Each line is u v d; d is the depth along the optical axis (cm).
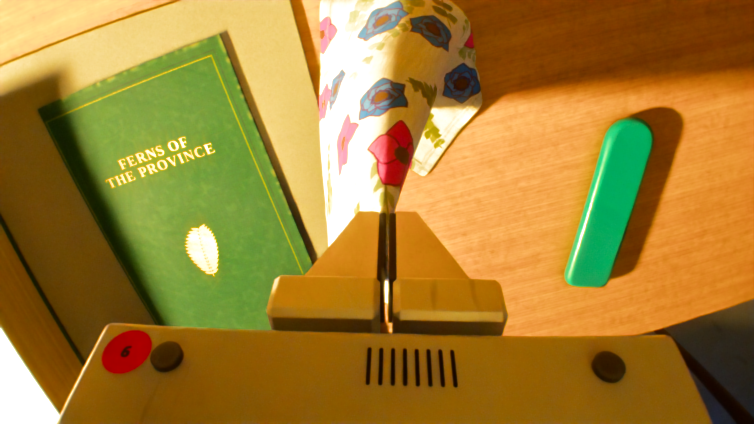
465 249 32.9
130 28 25.6
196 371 7.8
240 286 32.6
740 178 31.7
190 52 26.2
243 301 33.2
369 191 14.1
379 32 21.0
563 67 28.1
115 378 7.7
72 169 28.7
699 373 121.6
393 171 14.2
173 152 28.5
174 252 31.3
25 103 26.9
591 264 32.7
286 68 27.1
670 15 26.9
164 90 26.9
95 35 25.6
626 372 7.7
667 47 27.7
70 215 30.1
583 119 29.5
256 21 25.9
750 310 150.9
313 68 27.4
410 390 7.5
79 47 25.8
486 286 9.6
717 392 113.5
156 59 26.2
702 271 34.9
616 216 31.2
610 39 27.4
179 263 31.7
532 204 31.7
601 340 8.2
